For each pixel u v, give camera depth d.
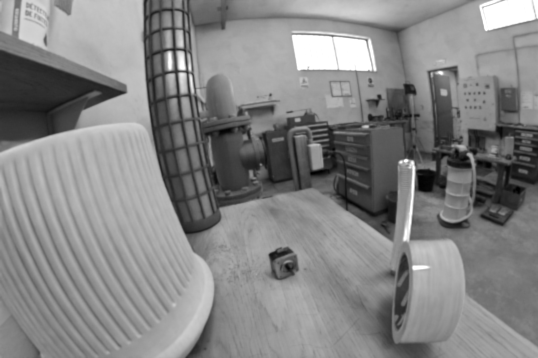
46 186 0.077
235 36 3.261
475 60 2.367
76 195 0.095
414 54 3.806
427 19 2.993
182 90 0.399
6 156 0.055
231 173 0.787
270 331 0.197
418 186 2.397
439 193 2.186
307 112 3.696
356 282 0.252
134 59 0.669
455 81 4.956
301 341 0.179
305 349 0.168
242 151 0.789
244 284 0.283
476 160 2.826
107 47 0.439
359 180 2.103
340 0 2.732
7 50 0.060
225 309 0.235
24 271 0.061
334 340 0.172
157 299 0.140
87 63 0.348
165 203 0.199
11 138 0.144
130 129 0.150
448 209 1.517
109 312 0.100
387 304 0.201
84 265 0.092
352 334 0.175
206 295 0.205
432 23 2.928
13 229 0.057
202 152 0.472
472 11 1.959
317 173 3.972
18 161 0.061
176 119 0.402
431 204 1.977
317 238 0.381
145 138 0.179
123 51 0.557
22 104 0.147
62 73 0.150
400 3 2.587
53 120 0.241
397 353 0.136
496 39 1.802
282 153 3.598
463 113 2.906
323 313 0.213
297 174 0.764
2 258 0.051
